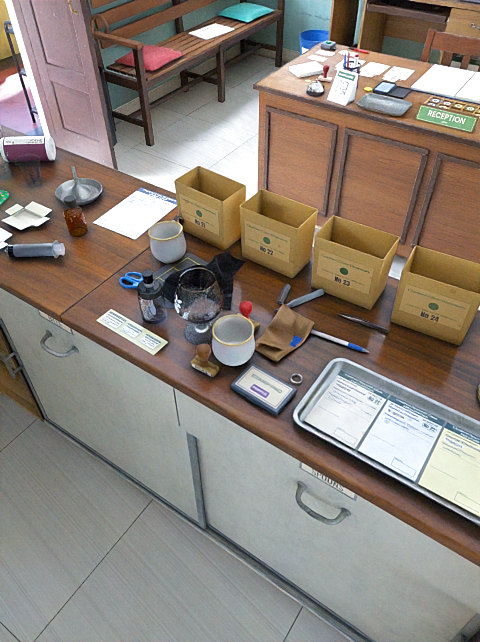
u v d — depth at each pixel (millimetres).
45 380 1716
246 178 3376
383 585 1223
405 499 893
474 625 1087
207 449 1342
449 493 894
